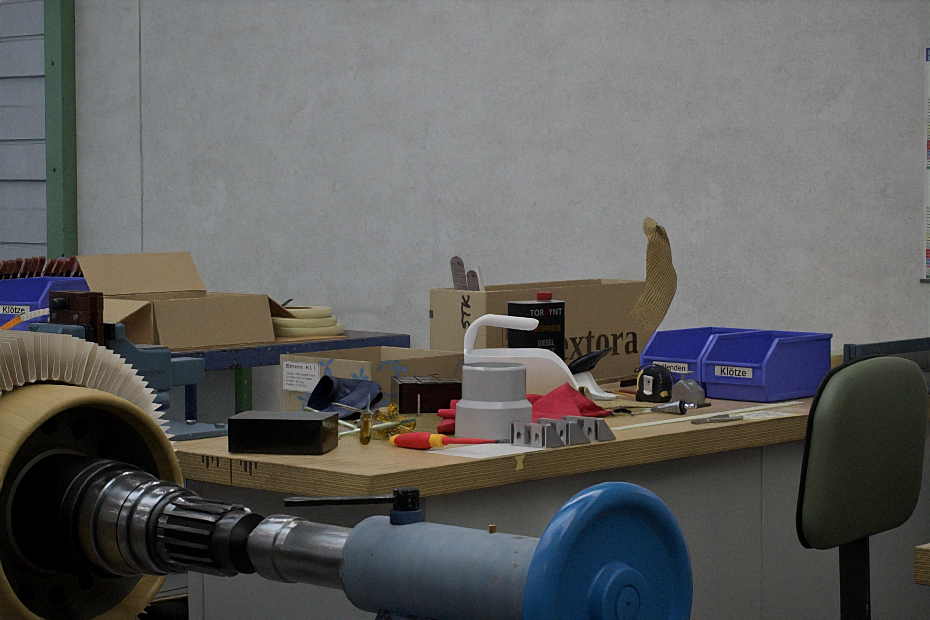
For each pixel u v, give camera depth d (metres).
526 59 6.106
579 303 5.131
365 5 6.505
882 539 4.727
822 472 3.690
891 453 3.863
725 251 5.694
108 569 2.478
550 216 6.076
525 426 3.955
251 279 6.888
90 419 2.625
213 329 5.175
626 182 5.896
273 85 6.781
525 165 6.127
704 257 5.739
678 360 4.757
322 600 3.951
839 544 3.777
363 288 6.566
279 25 6.750
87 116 7.372
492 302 4.930
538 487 3.968
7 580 2.474
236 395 6.754
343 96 6.583
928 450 4.836
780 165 5.570
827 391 3.702
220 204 6.967
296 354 4.899
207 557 2.365
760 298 5.630
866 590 3.864
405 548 2.165
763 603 4.444
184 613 5.436
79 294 4.086
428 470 3.711
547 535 1.986
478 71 6.225
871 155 5.393
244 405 6.741
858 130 5.414
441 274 6.355
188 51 7.033
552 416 4.247
